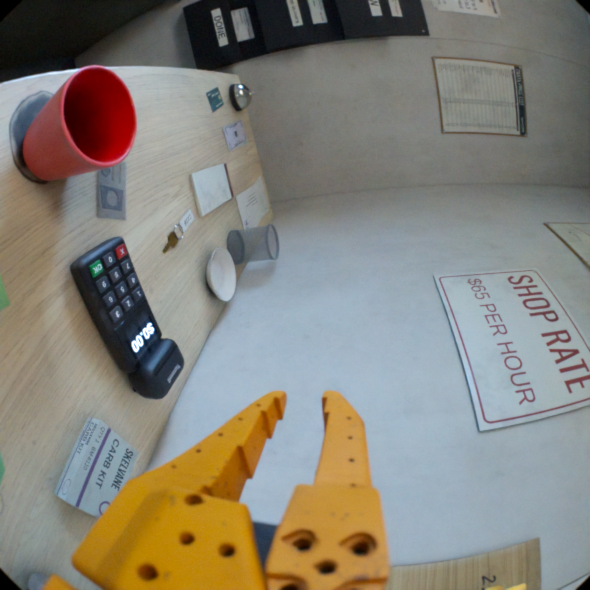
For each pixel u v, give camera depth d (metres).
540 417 0.284
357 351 0.469
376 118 0.944
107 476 0.251
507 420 0.300
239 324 0.586
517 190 0.908
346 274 0.655
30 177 0.209
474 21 0.629
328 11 0.721
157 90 0.410
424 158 0.997
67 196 0.264
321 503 0.050
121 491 0.058
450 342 0.438
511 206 0.800
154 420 0.385
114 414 0.313
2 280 0.185
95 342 0.303
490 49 0.682
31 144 0.181
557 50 0.568
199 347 0.533
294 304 0.604
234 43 0.781
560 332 0.376
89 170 0.217
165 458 0.362
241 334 0.560
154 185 0.427
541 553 0.151
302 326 0.545
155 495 0.054
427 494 0.265
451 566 0.179
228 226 0.688
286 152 1.068
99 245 0.304
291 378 0.451
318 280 0.658
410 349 0.447
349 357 0.462
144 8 0.678
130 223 0.375
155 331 0.375
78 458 0.228
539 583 0.116
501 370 0.363
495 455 0.274
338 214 0.953
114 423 0.310
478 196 0.902
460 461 0.284
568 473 0.210
